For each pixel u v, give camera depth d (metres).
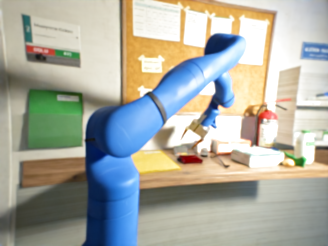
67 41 0.884
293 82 1.148
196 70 0.349
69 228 0.970
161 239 1.120
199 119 0.836
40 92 0.870
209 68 0.373
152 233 1.101
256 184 1.283
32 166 0.884
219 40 0.459
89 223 0.272
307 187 1.405
